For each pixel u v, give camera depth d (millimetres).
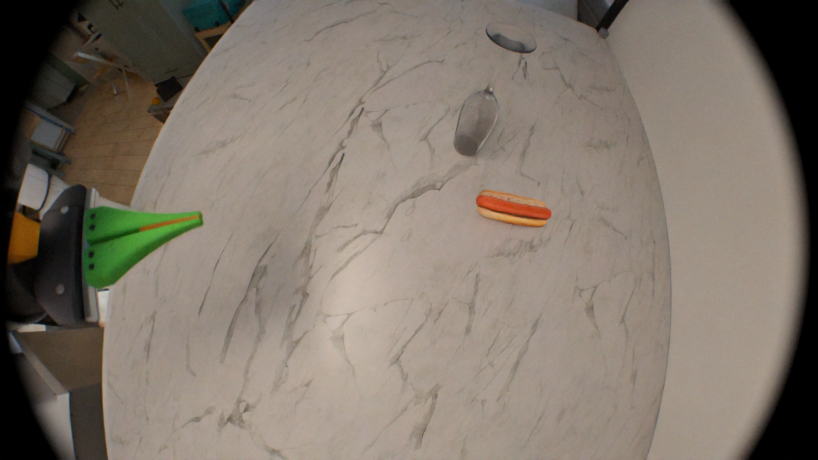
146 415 280
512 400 308
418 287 344
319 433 296
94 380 419
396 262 352
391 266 350
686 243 313
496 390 312
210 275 345
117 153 1477
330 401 308
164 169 391
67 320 61
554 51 467
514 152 392
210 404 297
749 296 173
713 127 236
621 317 331
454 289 344
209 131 408
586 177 385
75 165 1487
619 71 469
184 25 1066
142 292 334
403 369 320
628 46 420
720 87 202
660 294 337
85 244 82
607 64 472
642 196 381
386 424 301
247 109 417
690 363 255
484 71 436
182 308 331
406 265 351
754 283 167
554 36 486
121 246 95
